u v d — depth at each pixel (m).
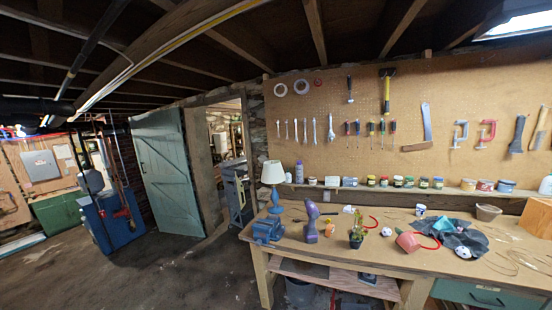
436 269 0.547
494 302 0.482
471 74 0.714
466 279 0.496
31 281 1.308
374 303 1.094
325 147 1.200
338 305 1.129
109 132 1.907
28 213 2.014
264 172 1.143
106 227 1.736
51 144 2.277
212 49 1.089
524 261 0.492
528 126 0.652
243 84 1.411
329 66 1.099
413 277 0.621
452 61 0.738
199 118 2.102
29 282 1.295
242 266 1.648
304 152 1.278
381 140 1.018
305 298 1.106
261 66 1.089
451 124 0.813
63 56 0.602
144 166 2.015
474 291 0.507
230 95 1.483
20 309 1.041
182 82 1.294
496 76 0.667
